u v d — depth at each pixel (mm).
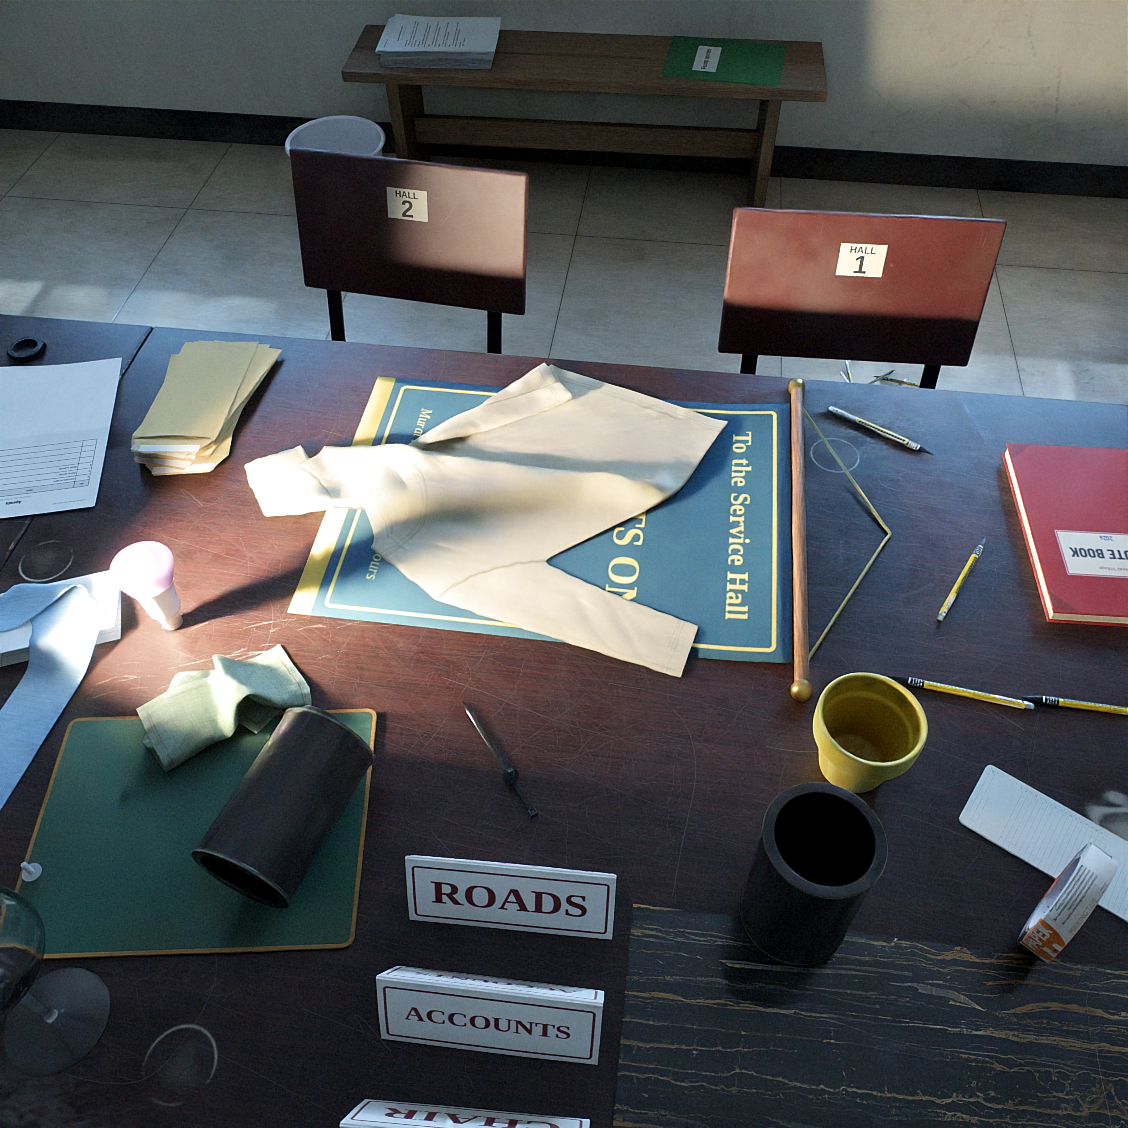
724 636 1114
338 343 1448
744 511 1230
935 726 1043
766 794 996
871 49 2788
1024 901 926
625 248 2878
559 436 1317
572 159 3158
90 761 1022
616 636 1115
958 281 1543
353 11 2899
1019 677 1080
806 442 1310
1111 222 2937
